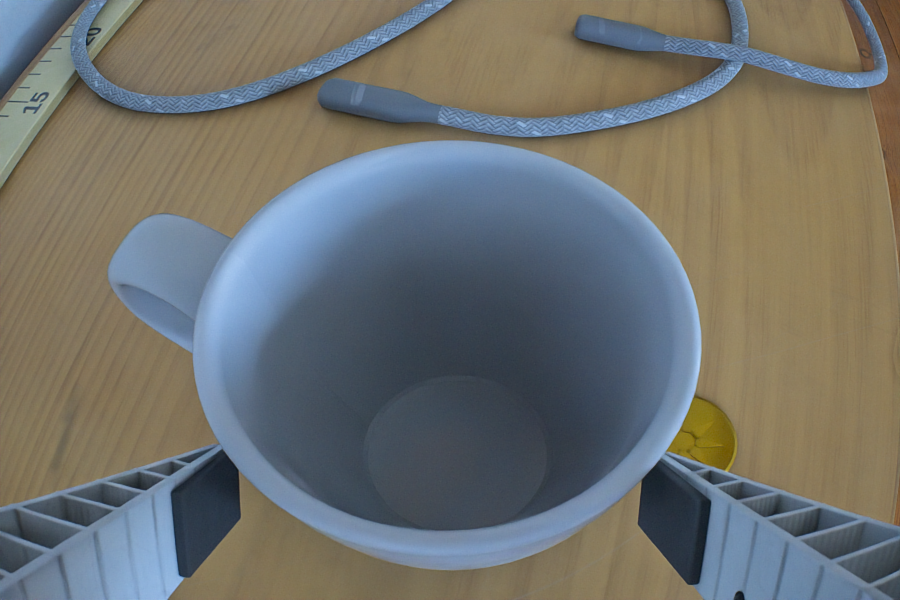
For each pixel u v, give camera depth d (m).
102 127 0.288
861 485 0.198
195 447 0.214
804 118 0.277
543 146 0.271
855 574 0.066
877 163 0.264
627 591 0.188
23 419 0.220
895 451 0.202
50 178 0.275
